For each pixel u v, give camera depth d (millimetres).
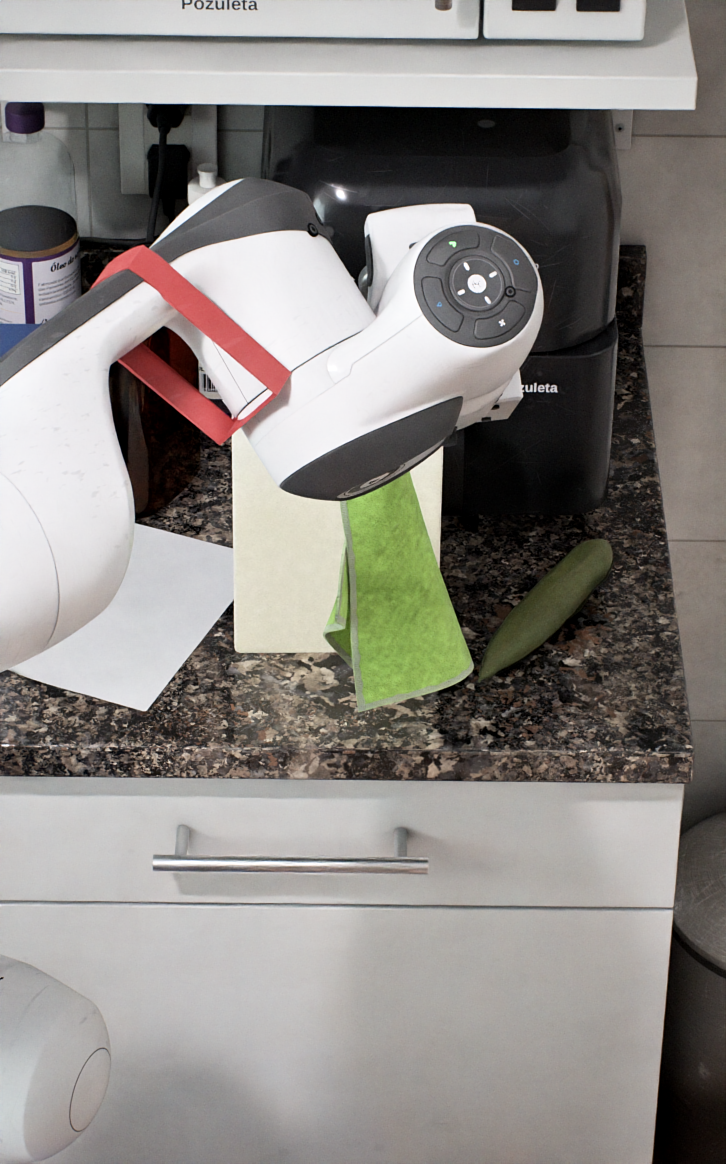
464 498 2564
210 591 2531
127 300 1764
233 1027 2580
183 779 2440
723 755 3141
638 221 2816
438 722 2406
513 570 2560
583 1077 2609
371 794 2448
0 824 2464
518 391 1996
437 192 2426
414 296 1789
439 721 2407
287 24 2298
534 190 2428
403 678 2240
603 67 2305
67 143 2774
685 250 2832
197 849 2478
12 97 2303
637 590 2541
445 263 1794
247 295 1814
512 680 2447
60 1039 1864
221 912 2513
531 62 2310
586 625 2504
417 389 1808
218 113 2758
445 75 2294
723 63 2732
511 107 2308
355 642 2212
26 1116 1857
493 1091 2618
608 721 2410
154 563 2560
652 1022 2576
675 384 2908
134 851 2479
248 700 2424
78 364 1719
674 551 3009
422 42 2332
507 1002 2565
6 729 2393
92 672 2447
